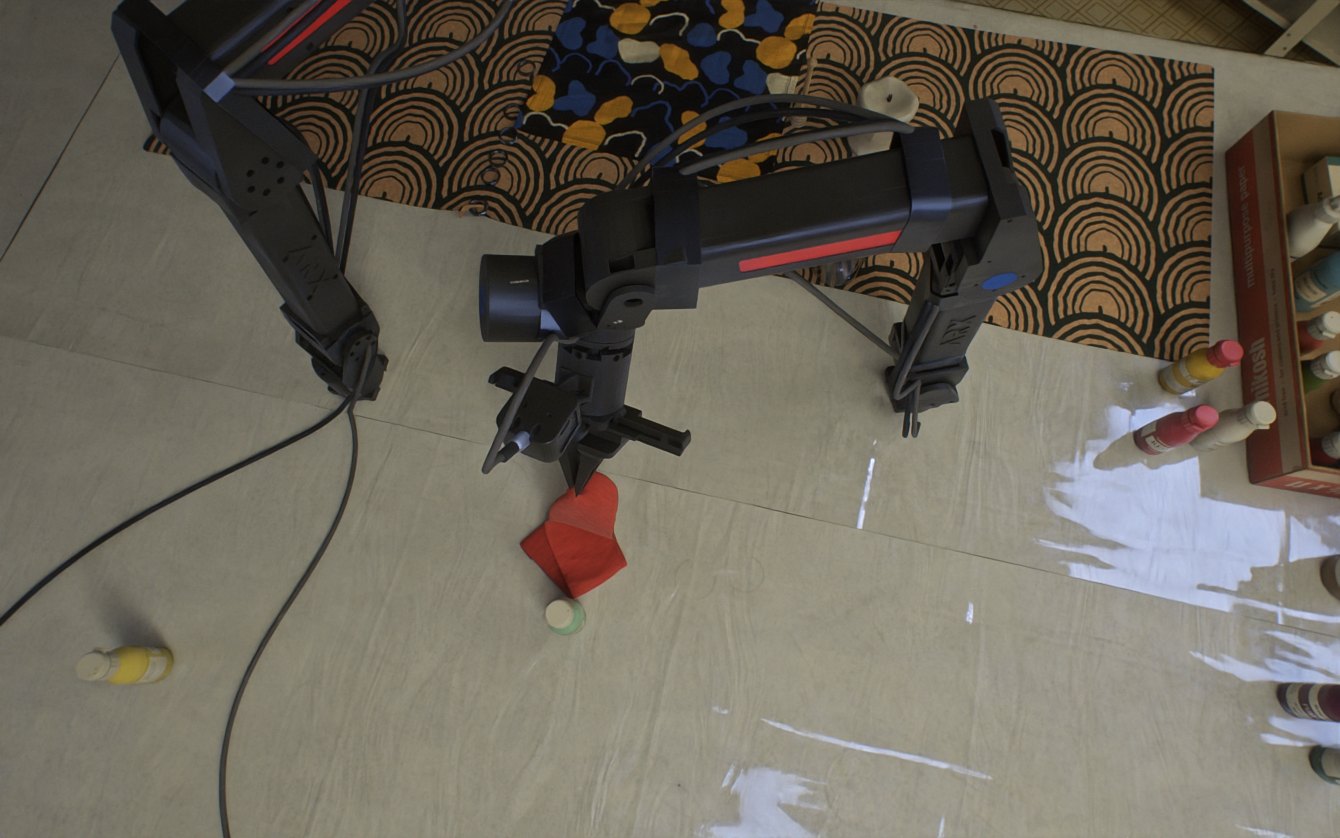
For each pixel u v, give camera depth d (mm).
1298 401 807
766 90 1018
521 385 484
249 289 926
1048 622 811
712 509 845
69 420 873
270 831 743
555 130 996
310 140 990
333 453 863
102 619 804
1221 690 791
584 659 796
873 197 468
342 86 494
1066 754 770
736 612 812
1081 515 847
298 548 829
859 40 1048
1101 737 776
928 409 882
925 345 685
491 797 754
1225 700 788
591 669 793
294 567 823
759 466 862
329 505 844
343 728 773
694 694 786
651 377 894
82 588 814
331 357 770
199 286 927
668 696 785
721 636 804
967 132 476
